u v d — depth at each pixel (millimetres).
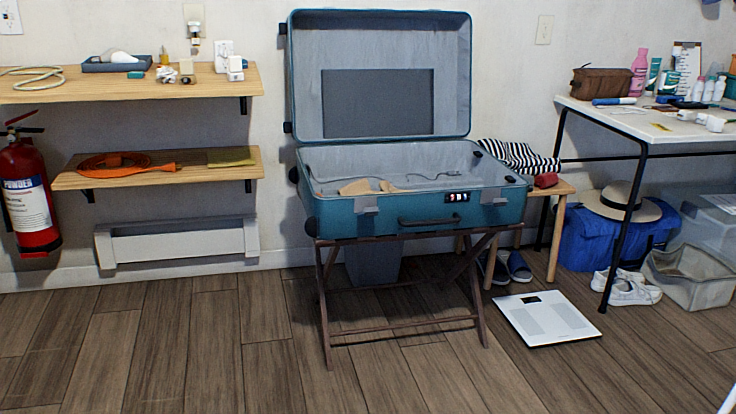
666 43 2289
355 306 2058
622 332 1959
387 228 1523
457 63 2023
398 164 1937
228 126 1989
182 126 1948
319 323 1954
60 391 1591
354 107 1963
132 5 1739
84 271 2080
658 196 2655
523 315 1997
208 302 2045
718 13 2287
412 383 1689
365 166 1909
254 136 2029
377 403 1606
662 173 2597
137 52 1804
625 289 2156
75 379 1640
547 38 2139
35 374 1650
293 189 2161
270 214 2184
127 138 1918
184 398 1593
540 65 2189
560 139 2271
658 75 2349
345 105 1916
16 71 1643
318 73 1908
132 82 1533
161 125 1928
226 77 1631
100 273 2100
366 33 1922
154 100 1885
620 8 2165
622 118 1913
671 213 2340
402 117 1975
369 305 2067
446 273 2301
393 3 1942
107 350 1770
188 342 1828
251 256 2170
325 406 1588
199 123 1958
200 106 1933
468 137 2252
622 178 2548
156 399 1583
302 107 1918
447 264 2370
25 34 1696
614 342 1904
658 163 2564
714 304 2104
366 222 1498
